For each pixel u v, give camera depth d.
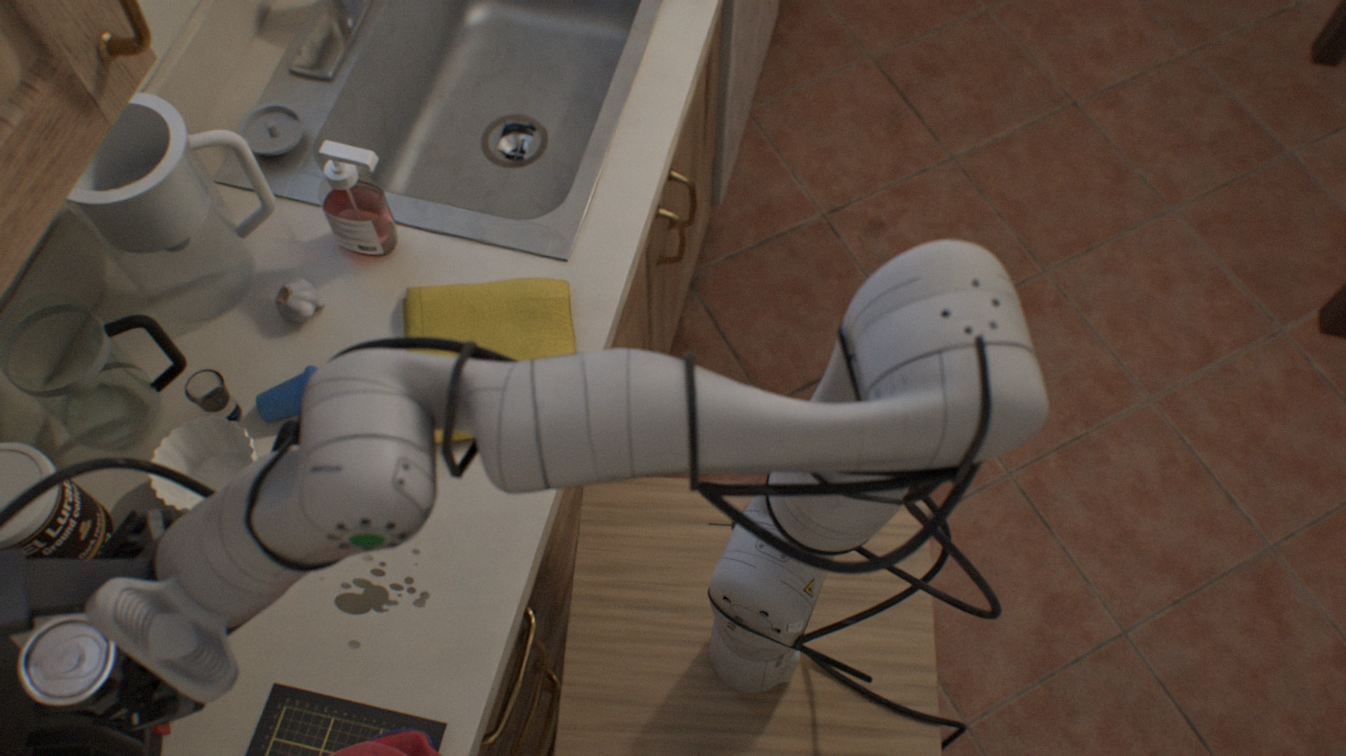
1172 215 2.476
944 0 2.798
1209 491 2.158
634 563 1.264
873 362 0.570
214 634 0.628
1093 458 2.192
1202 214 2.477
